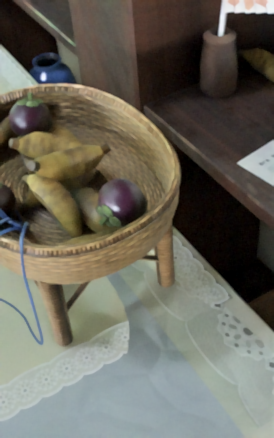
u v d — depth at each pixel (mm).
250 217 1254
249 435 616
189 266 784
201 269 781
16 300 766
